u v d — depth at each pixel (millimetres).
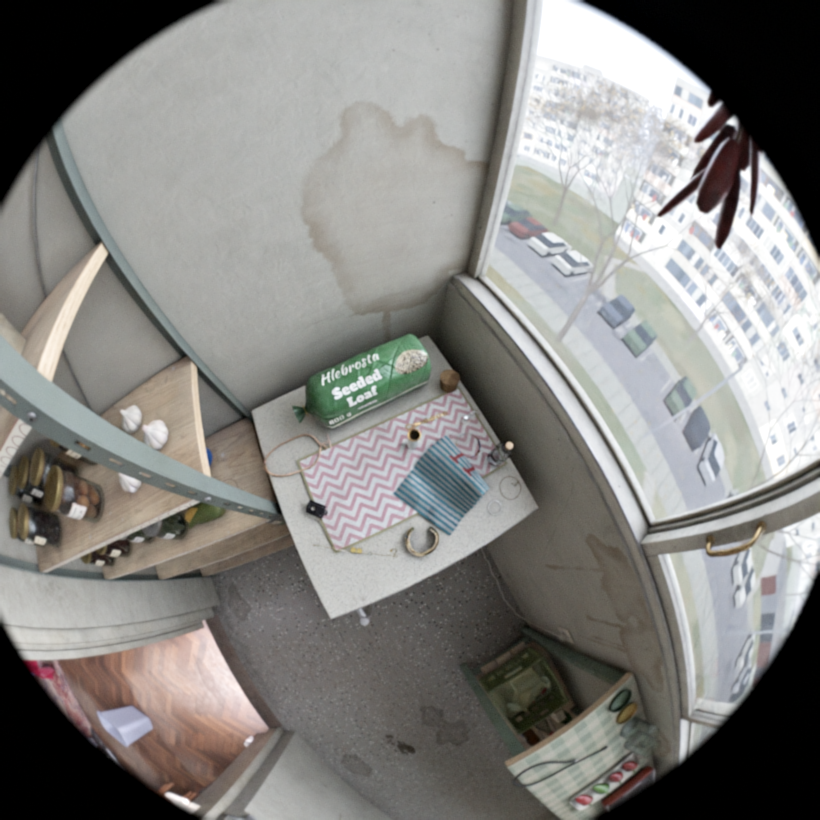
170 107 100
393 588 527
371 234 469
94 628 318
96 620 327
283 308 523
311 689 947
